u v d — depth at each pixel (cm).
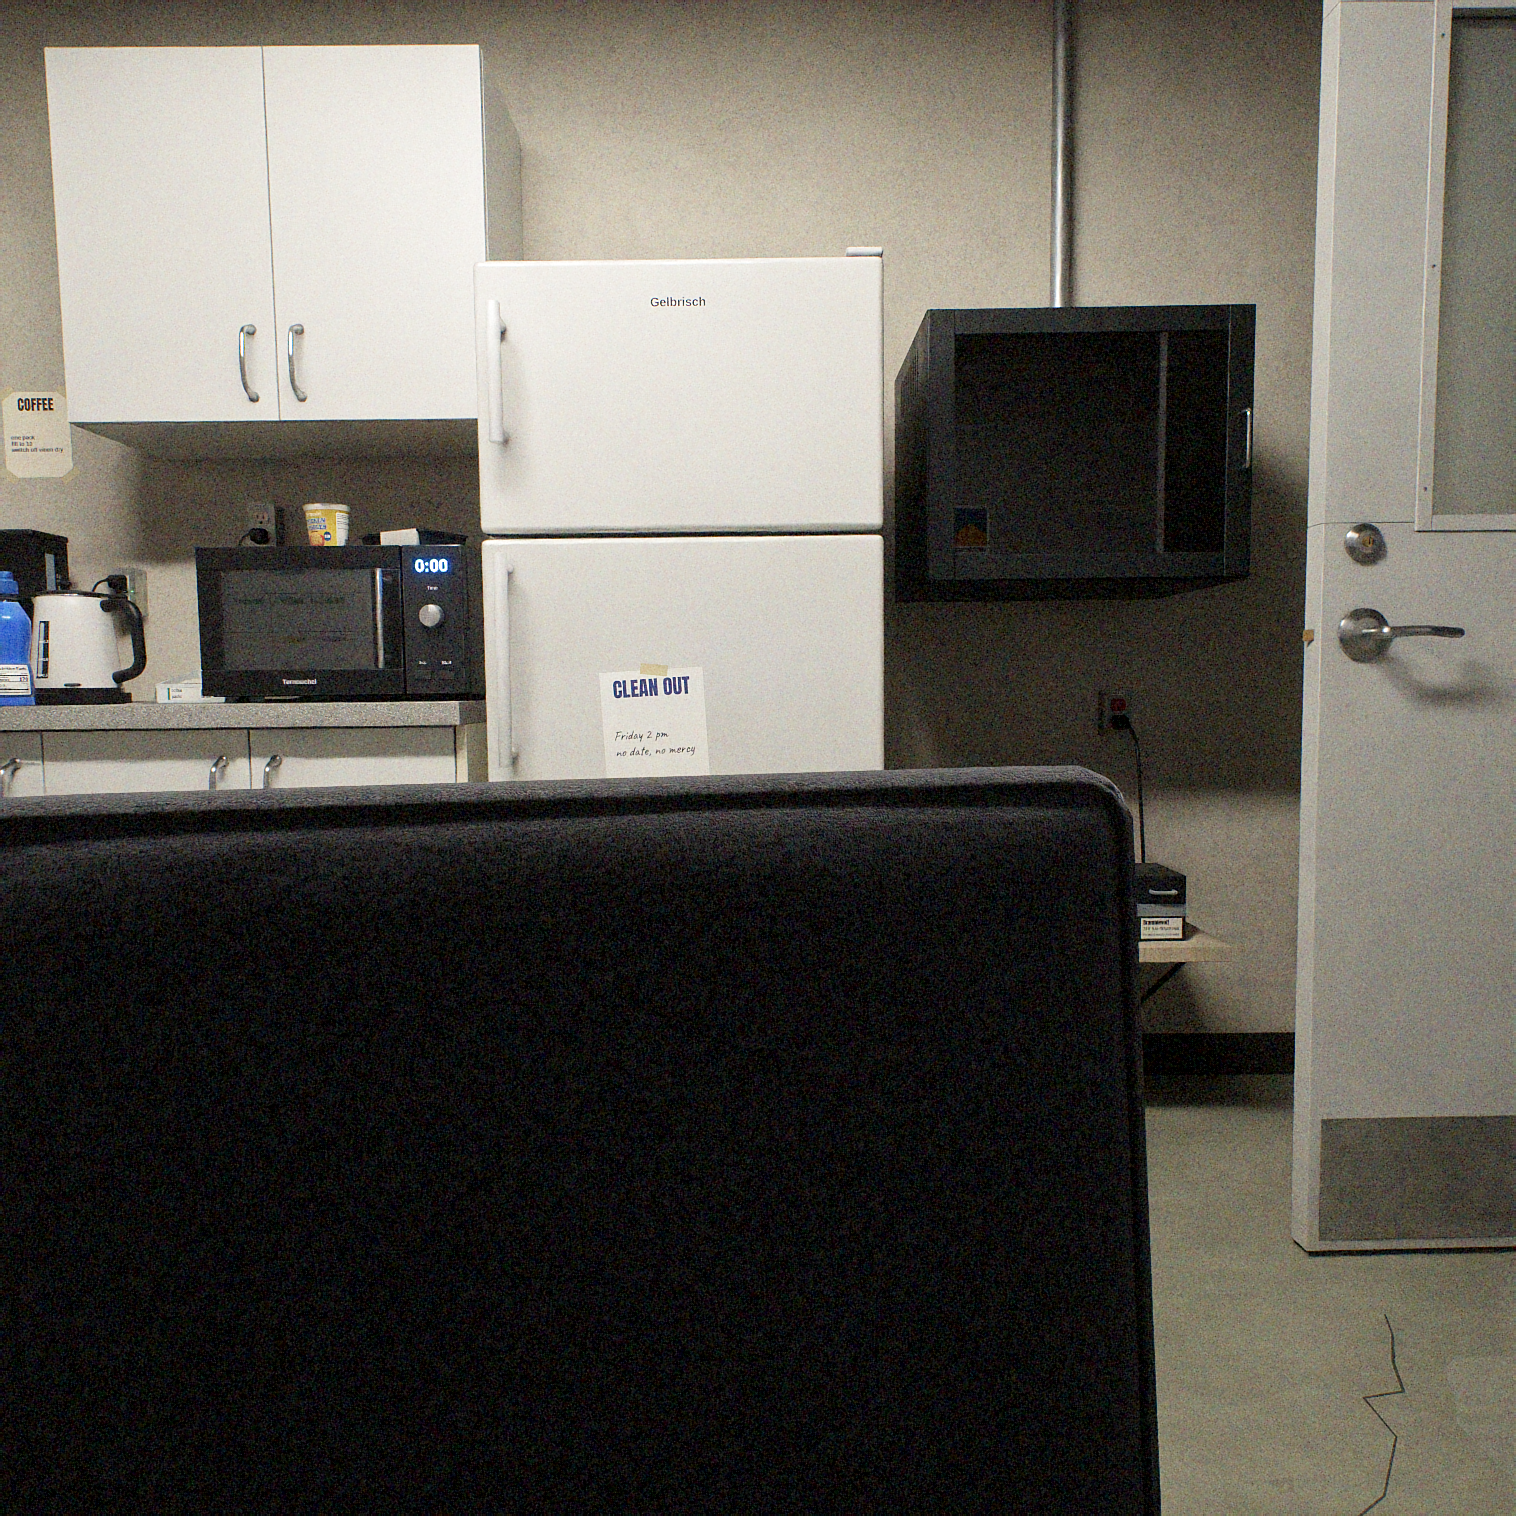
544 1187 34.7
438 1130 33.9
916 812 38.5
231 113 195.6
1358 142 152.9
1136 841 237.9
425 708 174.1
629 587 165.8
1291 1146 203.7
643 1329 35.6
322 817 34.5
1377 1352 141.5
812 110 227.2
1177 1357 140.6
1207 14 225.6
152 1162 32.0
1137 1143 40.3
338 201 196.6
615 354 163.3
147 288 197.8
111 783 179.1
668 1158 35.9
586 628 166.3
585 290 162.7
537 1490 34.6
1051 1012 38.8
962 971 37.8
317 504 202.9
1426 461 156.1
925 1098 37.4
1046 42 226.1
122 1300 31.8
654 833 36.1
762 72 226.7
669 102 227.2
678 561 165.5
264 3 226.1
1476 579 157.8
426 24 226.3
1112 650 234.9
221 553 186.9
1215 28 225.8
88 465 232.9
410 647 187.9
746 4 225.7
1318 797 159.3
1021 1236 38.1
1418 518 156.6
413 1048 33.7
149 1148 32.0
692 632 166.3
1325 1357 140.5
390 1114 33.5
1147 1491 40.0
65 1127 31.7
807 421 163.9
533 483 164.8
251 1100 32.6
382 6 226.0
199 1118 32.3
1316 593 158.5
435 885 34.4
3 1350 31.5
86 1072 31.9
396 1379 33.5
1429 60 152.4
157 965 32.5
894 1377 37.3
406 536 197.3
